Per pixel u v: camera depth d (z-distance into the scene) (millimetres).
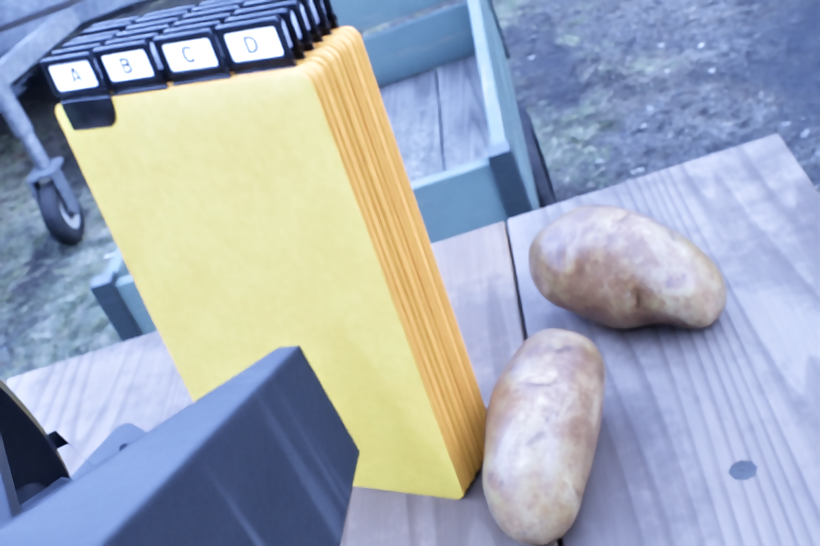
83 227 2984
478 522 507
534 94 2720
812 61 2368
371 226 464
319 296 496
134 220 530
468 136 1897
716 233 624
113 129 504
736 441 492
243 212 491
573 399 480
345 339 503
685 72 2533
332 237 472
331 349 511
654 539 464
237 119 463
